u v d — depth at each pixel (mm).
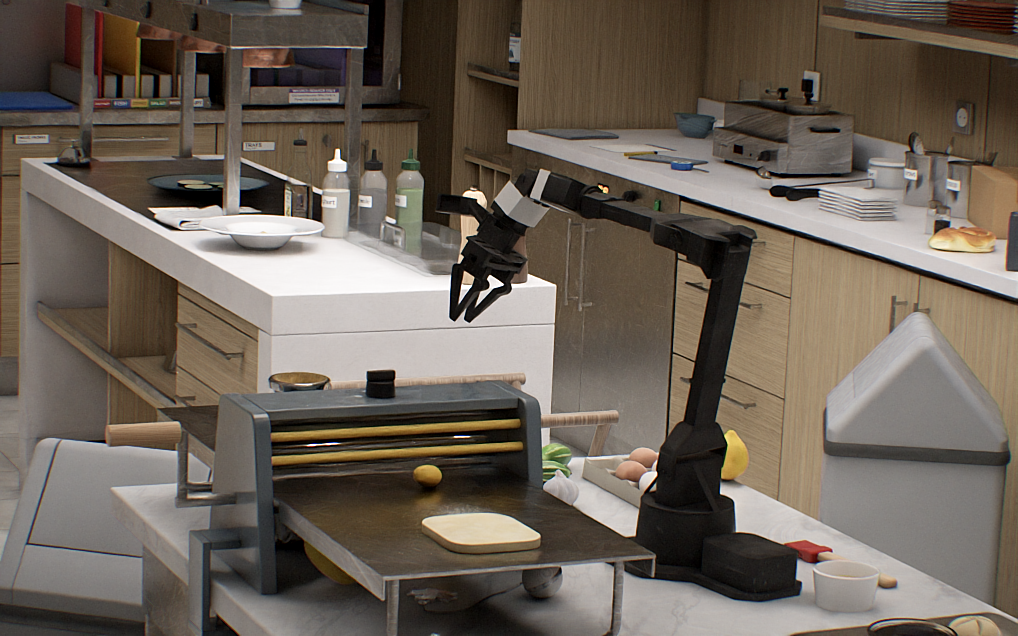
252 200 6217
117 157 6945
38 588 3897
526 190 3504
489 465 3376
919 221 6352
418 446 3307
